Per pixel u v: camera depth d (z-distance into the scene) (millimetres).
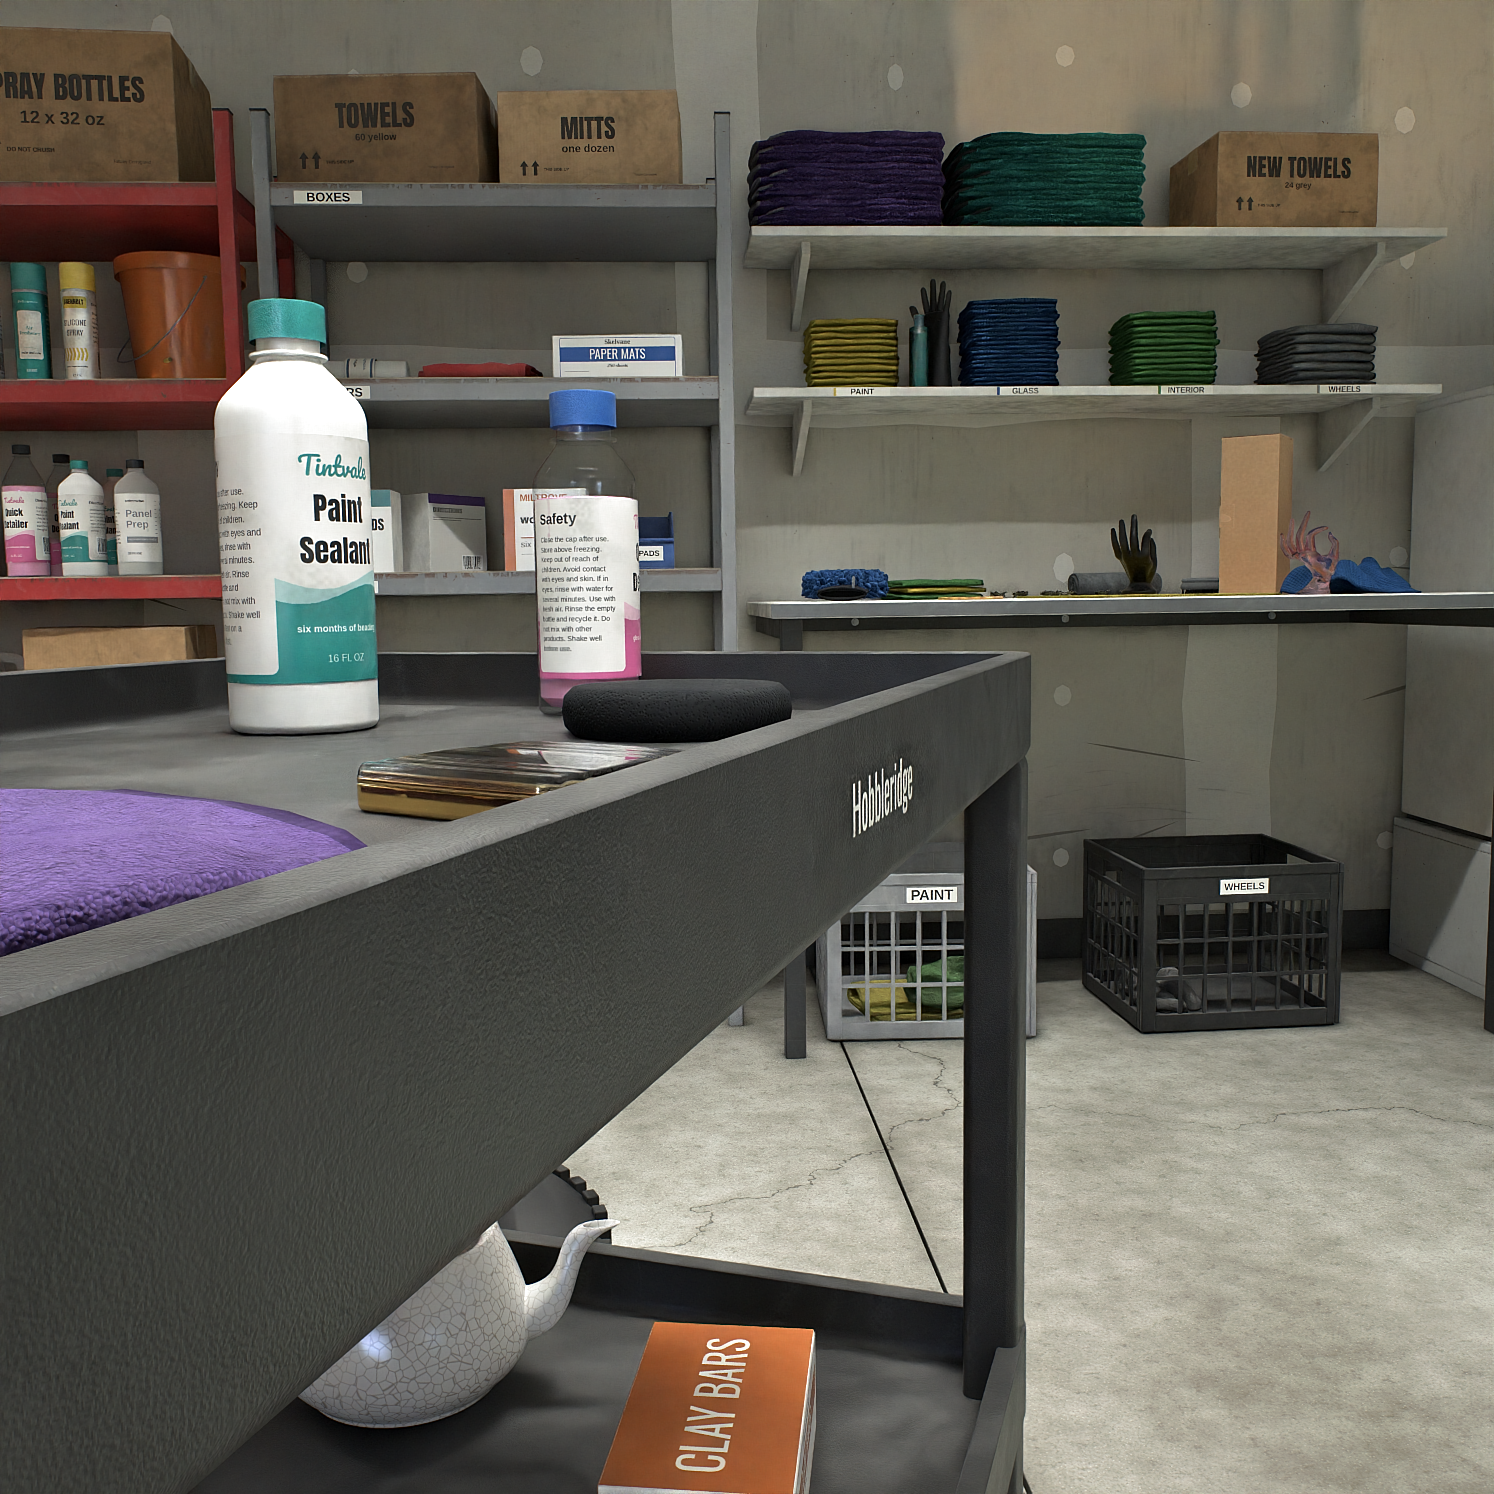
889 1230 1964
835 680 731
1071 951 3417
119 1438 114
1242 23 3218
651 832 221
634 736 573
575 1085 196
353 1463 664
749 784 268
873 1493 636
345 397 631
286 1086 134
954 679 484
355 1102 145
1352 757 3414
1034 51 3195
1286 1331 1682
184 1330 121
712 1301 791
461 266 3165
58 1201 108
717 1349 666
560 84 3138
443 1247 163
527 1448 674
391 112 2728
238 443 613
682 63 3149
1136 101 3221
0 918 223
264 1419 134
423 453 3202
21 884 239
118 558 2822
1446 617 2924
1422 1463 1424
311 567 619
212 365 2918
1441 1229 1944
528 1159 183
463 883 165
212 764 518
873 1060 2685
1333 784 3418
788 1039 2694
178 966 120
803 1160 2213
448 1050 163
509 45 3123
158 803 332
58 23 3059
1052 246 3032
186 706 735
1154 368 3029
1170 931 3427
